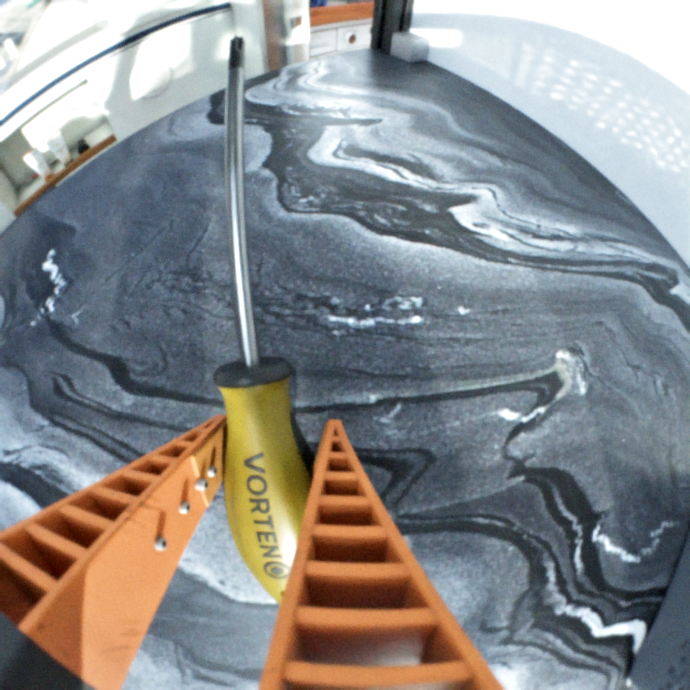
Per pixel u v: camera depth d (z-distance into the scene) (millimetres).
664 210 222
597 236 222
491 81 291
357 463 79
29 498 124
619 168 242
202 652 107
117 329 169
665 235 237
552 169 251
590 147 255
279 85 278
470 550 137
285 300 181
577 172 256
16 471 128
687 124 143
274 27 554
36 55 463
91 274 182
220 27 652
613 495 146
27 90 383
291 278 186
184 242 193
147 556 54
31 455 134
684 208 199
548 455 156
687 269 227
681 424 164
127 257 188
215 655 107
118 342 166
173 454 84
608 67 172
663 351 186
